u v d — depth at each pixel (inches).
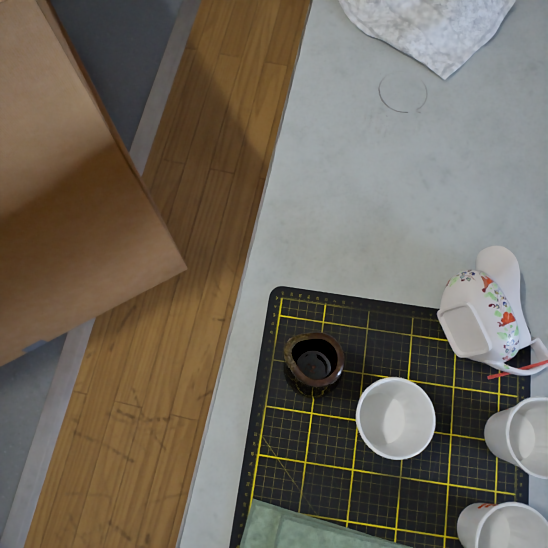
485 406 20.68
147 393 49.51
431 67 25.41
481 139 24.54
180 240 54.22
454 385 20.95
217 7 63.59
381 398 20.50
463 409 20.66
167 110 59.07
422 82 25.54
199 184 56.17
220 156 57.20
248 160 57.02
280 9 63.42
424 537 19.25
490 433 19.52
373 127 24.77
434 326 21.69
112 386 49.73
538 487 19.86
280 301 22.07
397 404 20.43
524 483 19.79
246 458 20.17
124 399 49.35
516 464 18.00
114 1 64.07
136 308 52.05
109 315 51.85
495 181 23.86
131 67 60.95
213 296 52.37
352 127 24.77
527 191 23.70
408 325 21.71
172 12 63.42
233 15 63.19
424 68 25.80
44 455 47.75
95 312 50.57
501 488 19.74
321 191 23.76
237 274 53.05
